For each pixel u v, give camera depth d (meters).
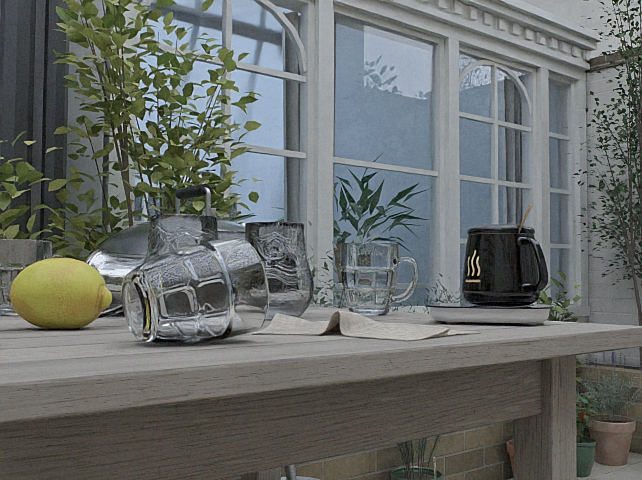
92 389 0.397
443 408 0.672
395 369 0.547
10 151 1.954
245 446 0.533
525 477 0.785
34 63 2.024
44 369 0.420
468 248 0.844
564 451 0.775
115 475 0.468
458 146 3.299
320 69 2.790
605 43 4.977
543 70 3.752
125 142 1.939
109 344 0.571
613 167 3.870
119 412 0.472
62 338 0.621
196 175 1.960
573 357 0.791
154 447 0.486
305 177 2.779
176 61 1.983
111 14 1.963
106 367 0.431
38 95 2.102
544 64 3.756
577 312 3.873
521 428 0.791
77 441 0.453
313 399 0.574
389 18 3.045
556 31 3.730
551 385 0.765
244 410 0.533
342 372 0.513
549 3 5.333
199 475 0.508
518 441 0.793
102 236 2.035
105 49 1.829
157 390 0.422
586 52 3.967
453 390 0.681
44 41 2.118
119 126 1.976
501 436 2.793
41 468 0.439
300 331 0.697
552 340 0.680
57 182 1.725
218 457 0.518
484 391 0.711
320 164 2.776
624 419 3.124
